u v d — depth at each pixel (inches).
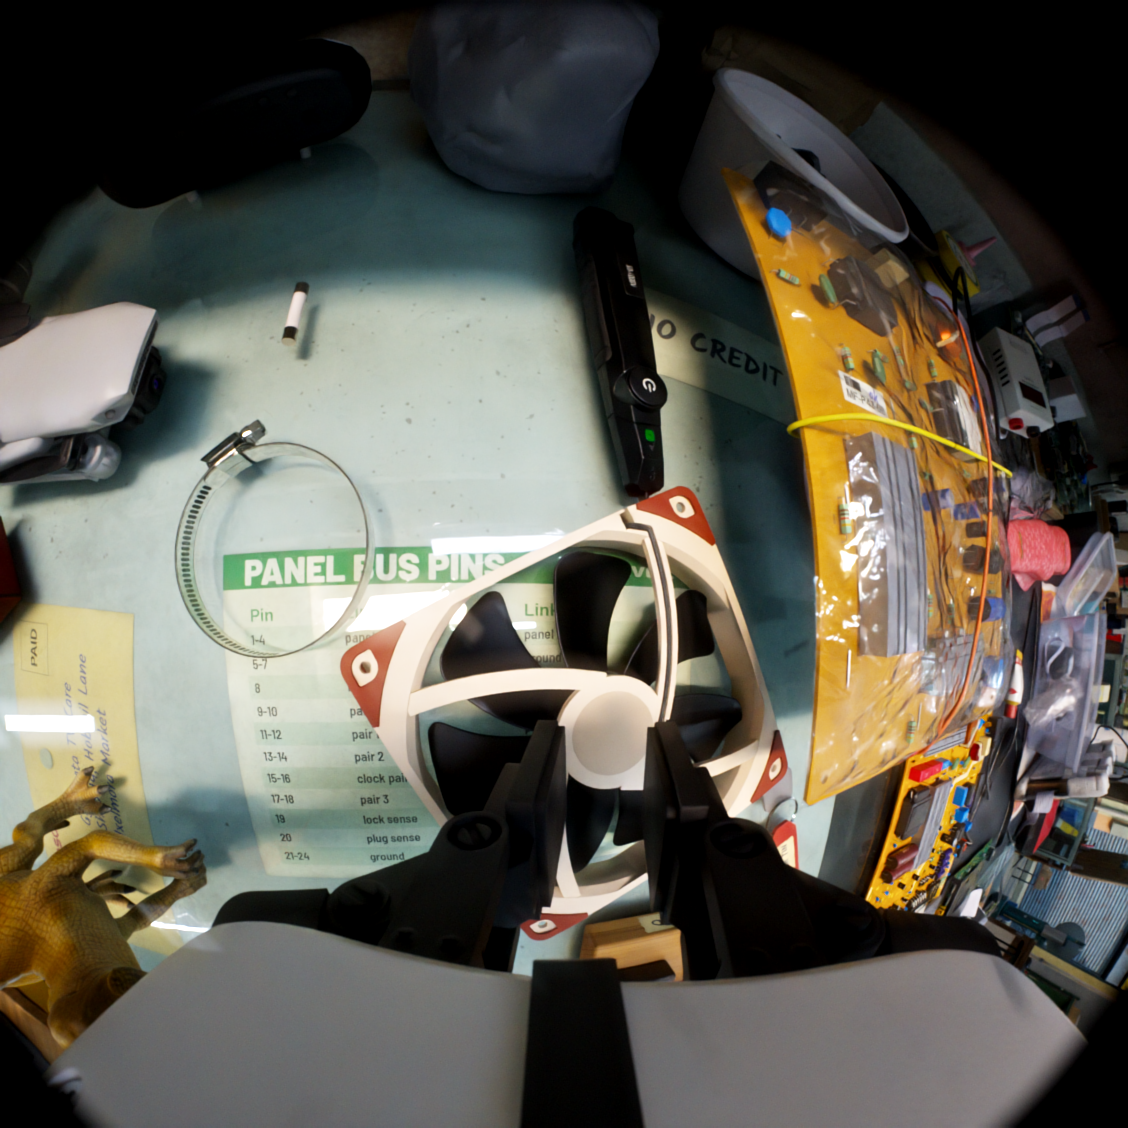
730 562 7.21
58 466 2.84
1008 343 5.89
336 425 5.27
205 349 4.39
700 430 6.81
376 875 2.20
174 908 5.07
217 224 3.80
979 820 12.35
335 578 5.54
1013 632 11.41
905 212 5.12
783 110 3.23
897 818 8.99
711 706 6.21
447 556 5.93
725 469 7.01
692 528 5.36
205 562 4.95
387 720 4.65
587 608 5.74
